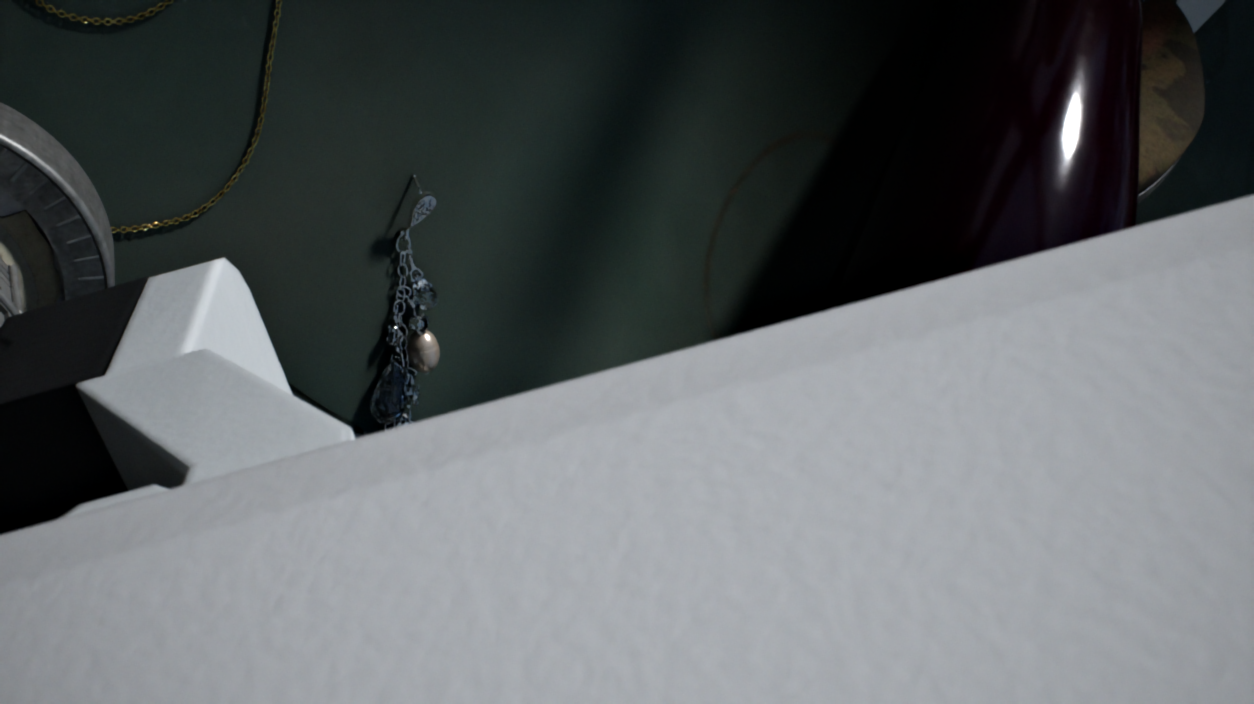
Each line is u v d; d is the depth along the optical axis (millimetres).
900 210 364
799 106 394
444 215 319
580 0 328
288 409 69
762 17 373
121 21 254
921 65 428
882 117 423
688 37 356
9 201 133
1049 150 358
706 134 371
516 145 328
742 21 368
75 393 81
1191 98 459
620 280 365
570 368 362
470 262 329
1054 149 358
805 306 424
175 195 273
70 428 82
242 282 97
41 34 246
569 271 352
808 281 422
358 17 289
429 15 300
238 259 286
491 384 345
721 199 383
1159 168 427
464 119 315
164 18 261
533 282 345
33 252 135
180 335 83
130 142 263
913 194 363
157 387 76
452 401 338
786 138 395
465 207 323
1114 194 363
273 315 296
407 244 315
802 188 406
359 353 314
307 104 287
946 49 391
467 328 334
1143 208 560
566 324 357
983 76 372
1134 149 376
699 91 365
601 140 346
